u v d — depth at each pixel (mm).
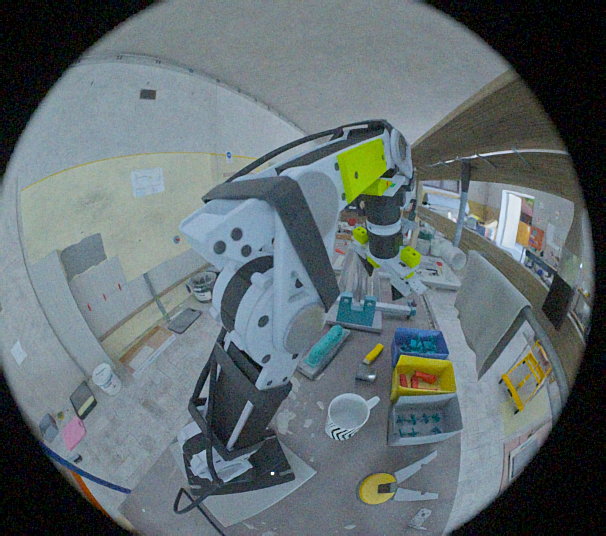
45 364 408
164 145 1483
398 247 287
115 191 1119
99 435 474
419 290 254
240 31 682
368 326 569
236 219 81
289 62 1465
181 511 63
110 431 566
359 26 537
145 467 456
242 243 87
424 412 291
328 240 122
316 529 95
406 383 371
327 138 6236
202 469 118
